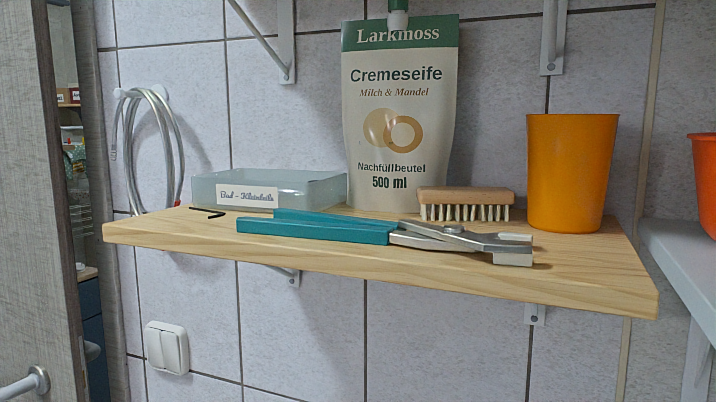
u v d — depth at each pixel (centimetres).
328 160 59.0
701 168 34.3
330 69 56.9
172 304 74.0
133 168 72.6
